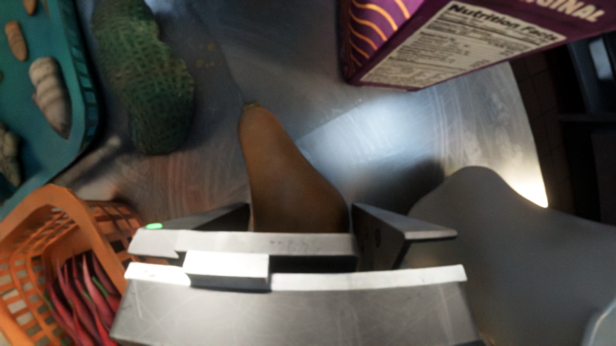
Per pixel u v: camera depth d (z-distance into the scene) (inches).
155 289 2.50
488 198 5.52
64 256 8.63
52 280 7.55
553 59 40.49
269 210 6.31
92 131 7.57
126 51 6.23
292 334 2.28
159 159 8.35
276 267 2.92
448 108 8.40
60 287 7.26
